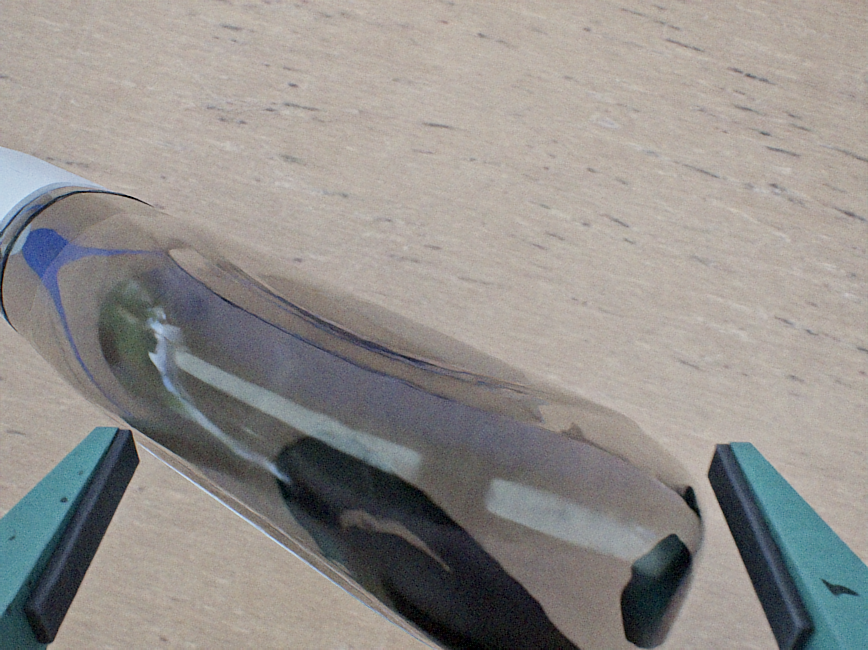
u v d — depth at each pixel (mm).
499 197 220
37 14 234
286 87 228
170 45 231
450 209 220
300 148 224
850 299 213
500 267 216
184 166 223
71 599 95
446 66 229
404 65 229
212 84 228
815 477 203
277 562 200
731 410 207
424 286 215
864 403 207
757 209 219
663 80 227
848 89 226
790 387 208
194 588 199
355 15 233
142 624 197
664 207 219
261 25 232
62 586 93
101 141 225
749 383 209
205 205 220
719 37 230
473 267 216
